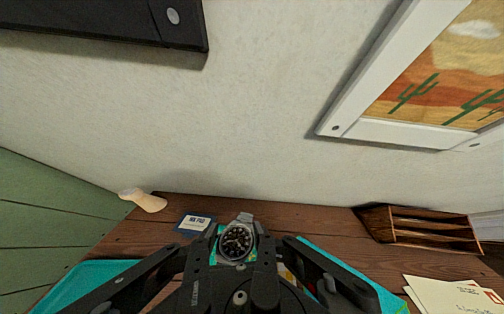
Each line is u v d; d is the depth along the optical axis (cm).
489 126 14.4
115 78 13.4
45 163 31.9
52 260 36.3
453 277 31.3
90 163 30.3
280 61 11.3
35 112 18.0
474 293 28.7
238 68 11.9
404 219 34.9
